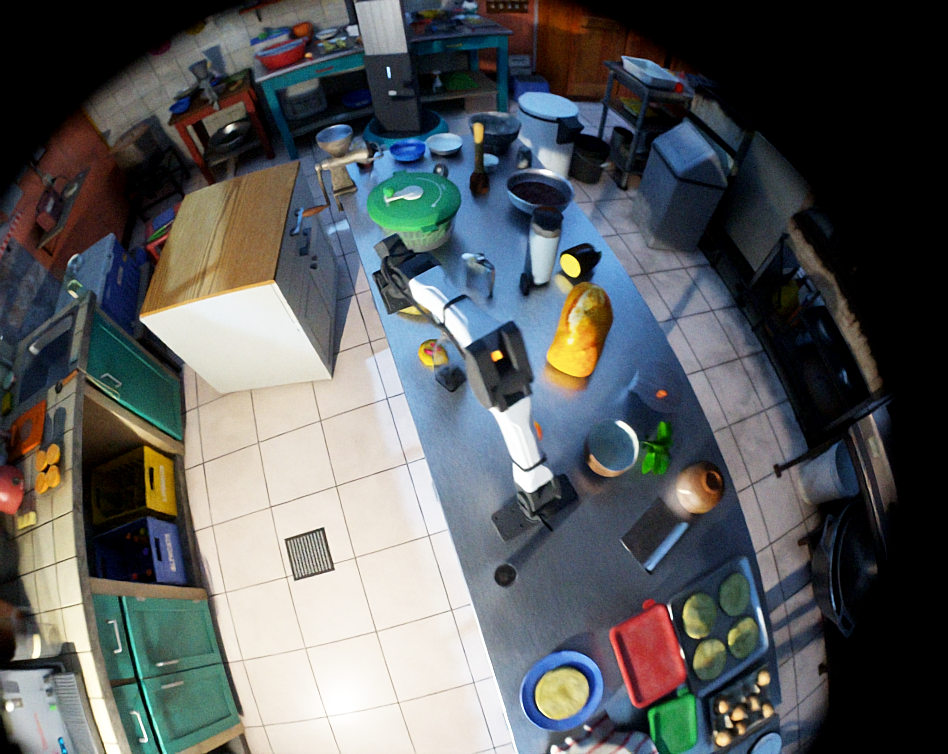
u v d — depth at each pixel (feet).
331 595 6.043
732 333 6.469
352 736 5.430
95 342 4.657
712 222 6.386
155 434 6.056
